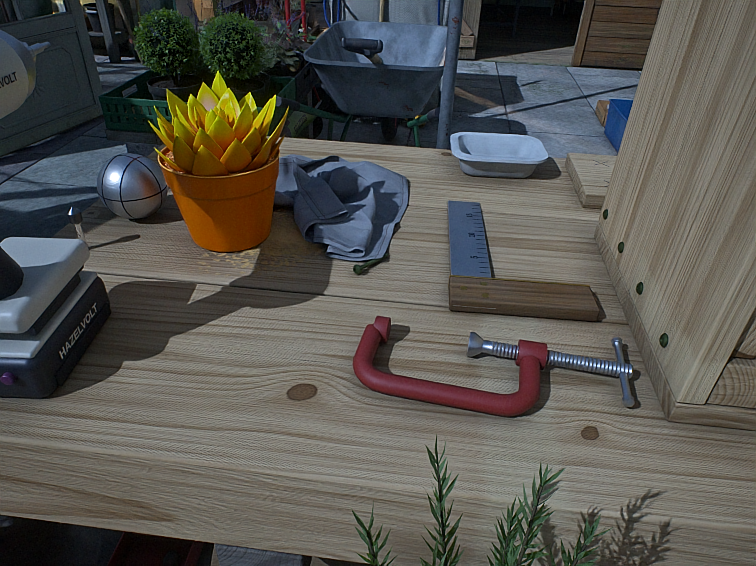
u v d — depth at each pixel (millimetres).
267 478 365
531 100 3904
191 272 547
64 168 2699
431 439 387
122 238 596
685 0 445
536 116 3611
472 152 810
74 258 433
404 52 2847
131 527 422
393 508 368
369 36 2878
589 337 485
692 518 344
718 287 353
